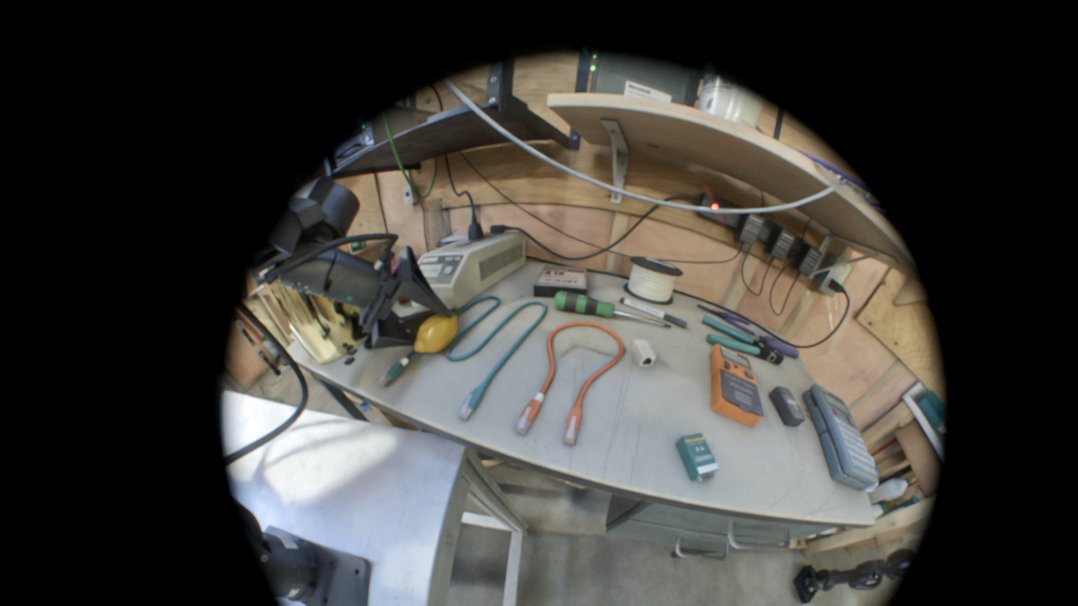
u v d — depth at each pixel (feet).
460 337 0.944
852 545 1.842
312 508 0.467
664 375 0.940
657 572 2.389
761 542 1.057
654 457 0.680
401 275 0.563
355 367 0.768
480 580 2.098
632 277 1.440
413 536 0.537
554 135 0.800
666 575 2.364
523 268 1.662
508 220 1.612
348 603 0.317
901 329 0.938
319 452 0.608
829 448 0.735
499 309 1.155
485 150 1.050
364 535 0.487
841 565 2.175
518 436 0.672
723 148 0.518
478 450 0.690
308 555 0.329
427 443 0.751
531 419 0.682
